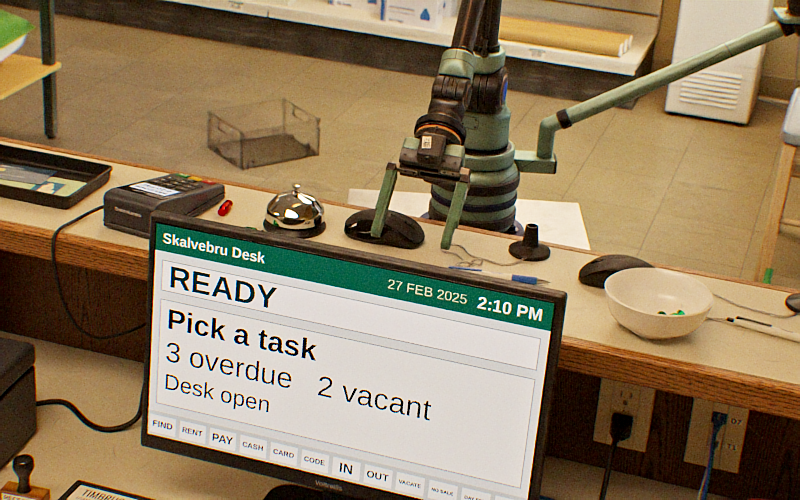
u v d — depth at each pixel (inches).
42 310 89.54
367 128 212.38
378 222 76.54
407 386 68.45
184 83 224.47
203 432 72.58
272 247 68.38
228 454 72.58
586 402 80.49
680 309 72.84
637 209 192.13
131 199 76.94
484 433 67.98
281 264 68.51
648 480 80.92
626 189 198.04
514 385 66.80
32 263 88.42
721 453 77.37
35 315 89.85
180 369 71.89
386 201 77.22
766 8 215.19
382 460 70.03
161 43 241.18
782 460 78.21
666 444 79.96
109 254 76.35
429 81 233.01
